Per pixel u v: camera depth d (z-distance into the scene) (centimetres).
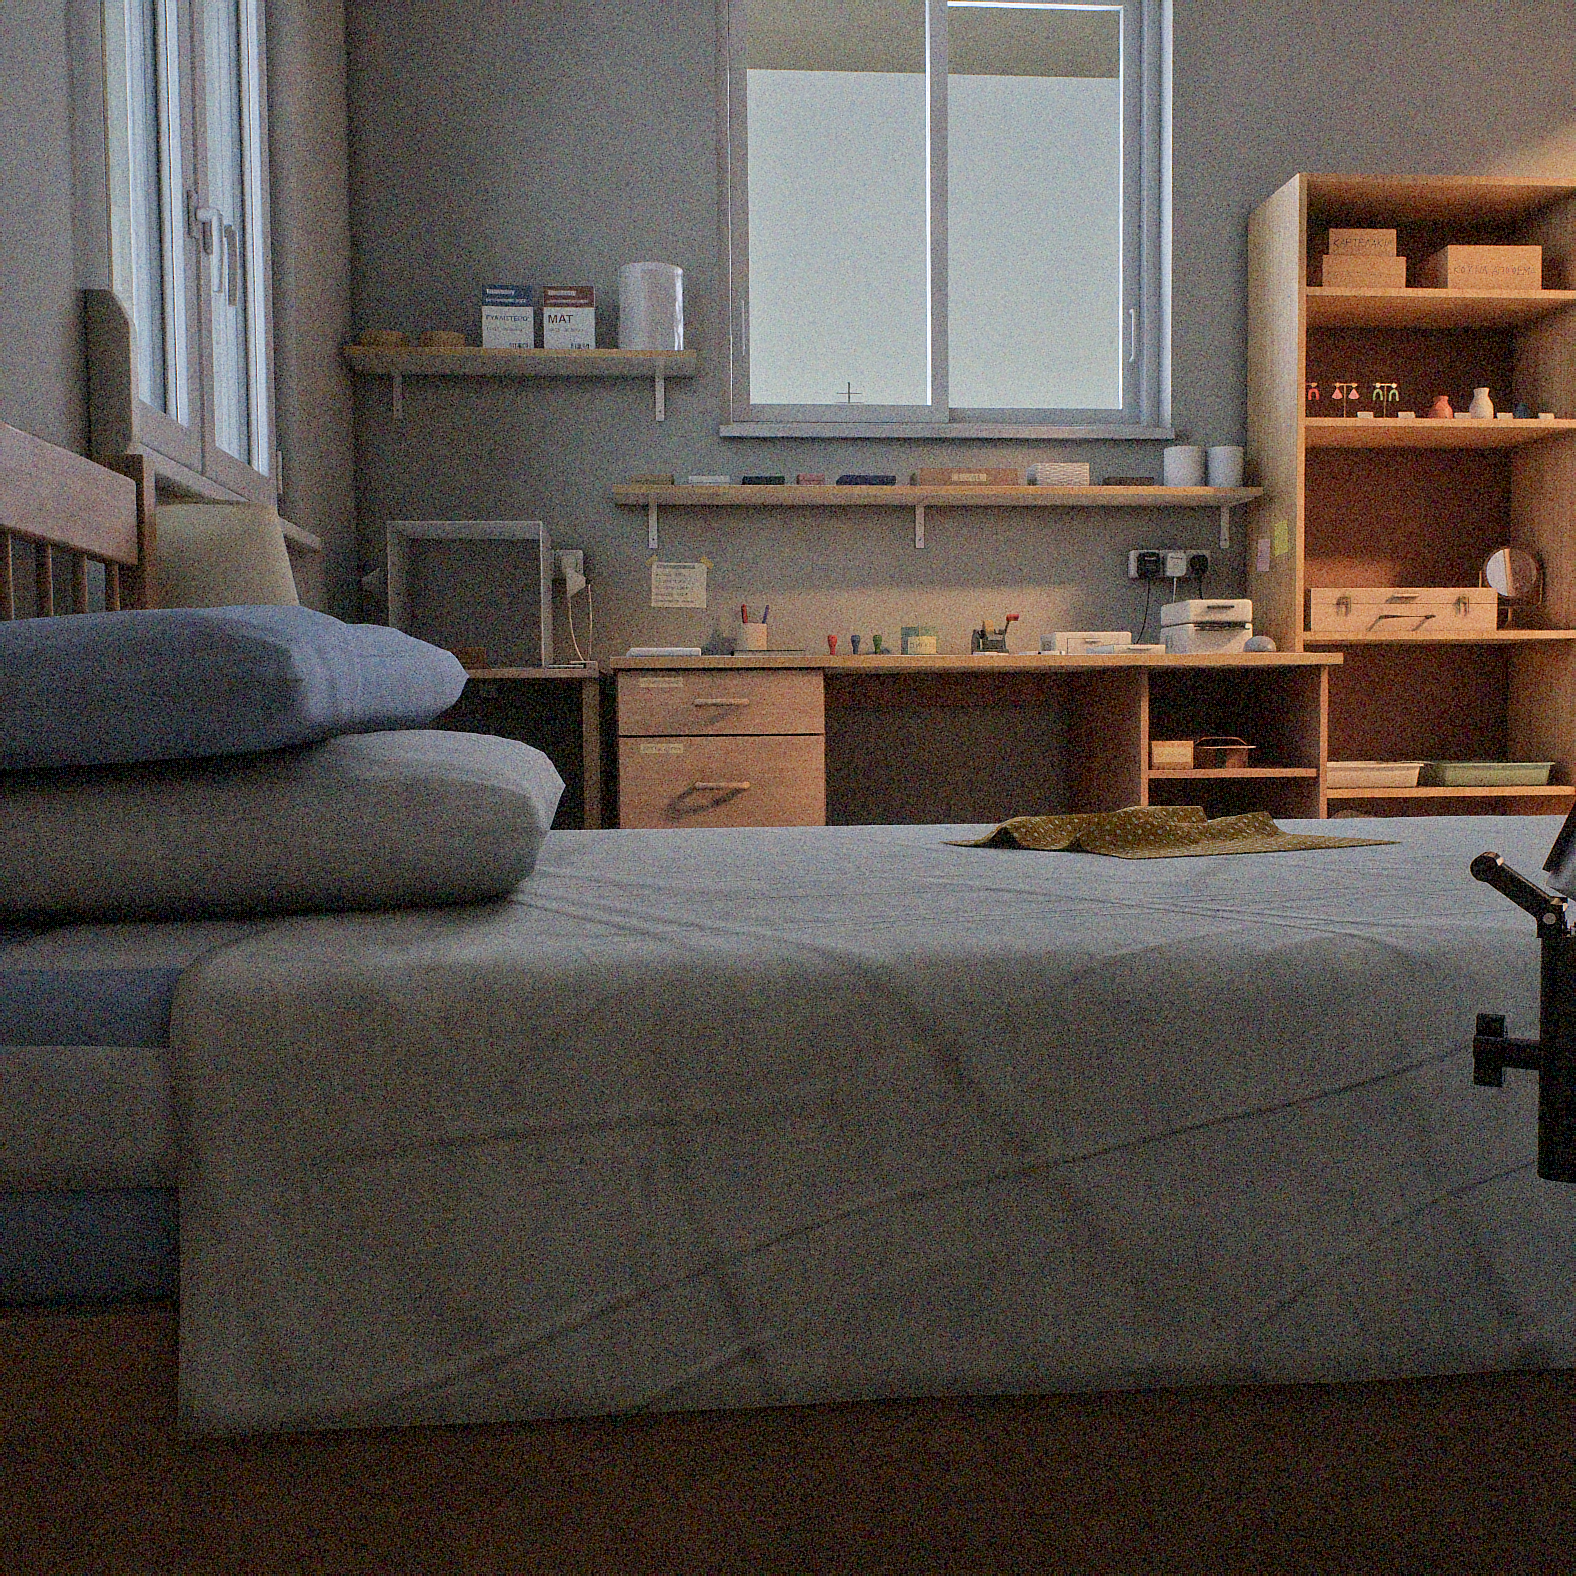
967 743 389.3
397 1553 85.4
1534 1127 90.6
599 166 374.8
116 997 86.2
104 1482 83.9
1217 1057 88.9
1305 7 387.1
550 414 376.8
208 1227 84.1
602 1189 86.0
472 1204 85.3
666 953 90.6
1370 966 91.0
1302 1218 88.9
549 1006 86.3
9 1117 84.1
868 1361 86.3
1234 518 392.1
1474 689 397.8
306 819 107.3
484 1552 85.8
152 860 106.4
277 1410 83.3
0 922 111.4
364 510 374.2
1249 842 160.3
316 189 332.8
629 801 319.5
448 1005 85.9
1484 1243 89.6
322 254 338.1
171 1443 84.1
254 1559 84.8
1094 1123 88.5
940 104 390.7
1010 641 388.9
